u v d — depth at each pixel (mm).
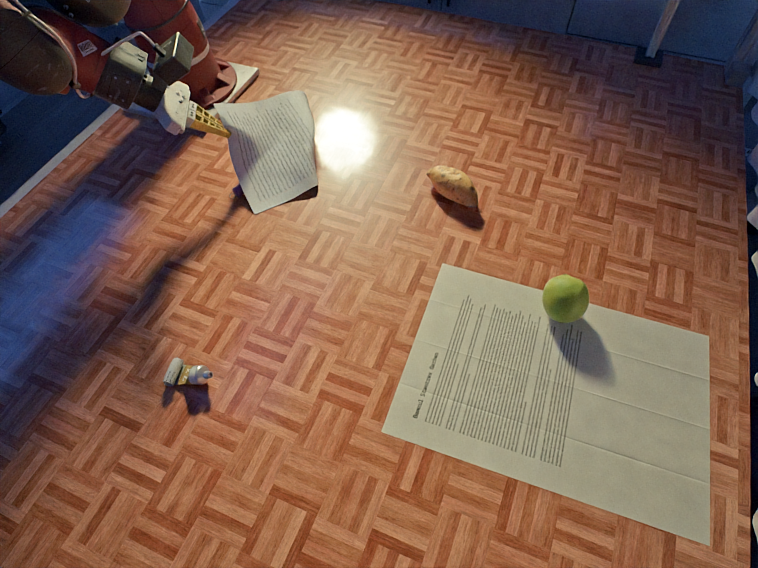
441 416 656
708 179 890
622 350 702
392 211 865
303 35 1201
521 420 649
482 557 561
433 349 712
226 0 1729
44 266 818
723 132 962
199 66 986
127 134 1006
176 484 616
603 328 723
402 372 693
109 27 2769
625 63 1101
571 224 837
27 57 557
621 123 984
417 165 929
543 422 647
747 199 1745
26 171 2106
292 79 1097
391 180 908
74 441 649
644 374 680
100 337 738
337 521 587
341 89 1071
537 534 572
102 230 859
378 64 1121
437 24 1214
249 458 632
